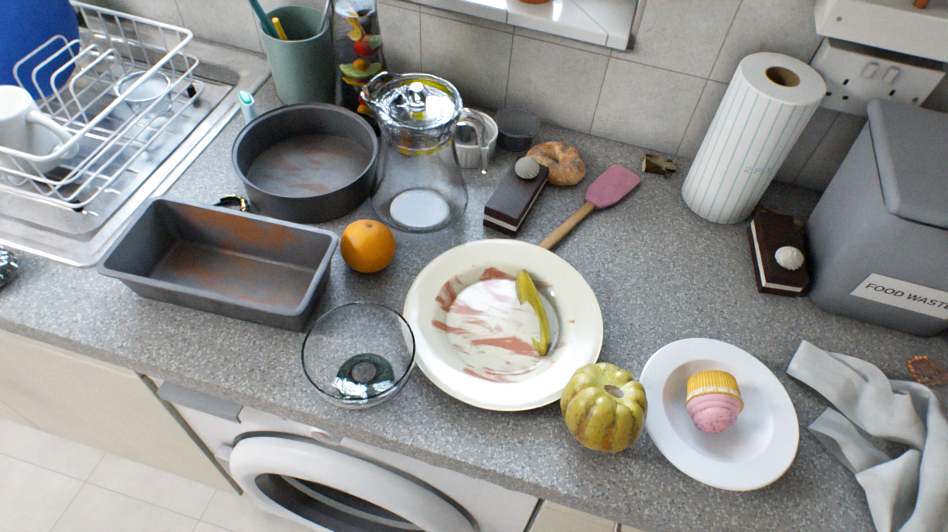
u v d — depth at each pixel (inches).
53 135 32.14
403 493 34.37
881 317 31.01
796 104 28.54
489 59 37.25
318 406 26.36
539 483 25.12
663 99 36.05
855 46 30.18
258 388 26.63
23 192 31.26
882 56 29.74
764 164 31.59
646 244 33.95
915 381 29.85
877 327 31.72
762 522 24.92
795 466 26.56
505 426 26.53
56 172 33.66
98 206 32.41
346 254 29.52
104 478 57.26
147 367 27.31
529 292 30.64
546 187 36.09
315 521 45.16
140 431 43.55
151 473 57.91
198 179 34.05
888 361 30.45
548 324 28.92
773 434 25.83
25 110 30.02
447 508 36.02
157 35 41.90
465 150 35.19
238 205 33.11
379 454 33.53
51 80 32.83
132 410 39.66
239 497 57.25
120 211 32.01
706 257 33.73
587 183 36.62
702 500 25.27
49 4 34.90
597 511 25.51
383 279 30.87
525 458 25.72
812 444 27.28
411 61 38.96
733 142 31.31
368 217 33.39
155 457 49.00
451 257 31.02
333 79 38.57
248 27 40.50
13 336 34.36
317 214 32.20
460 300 30.19
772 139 30.24
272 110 34.78
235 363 27.28
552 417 26.99
